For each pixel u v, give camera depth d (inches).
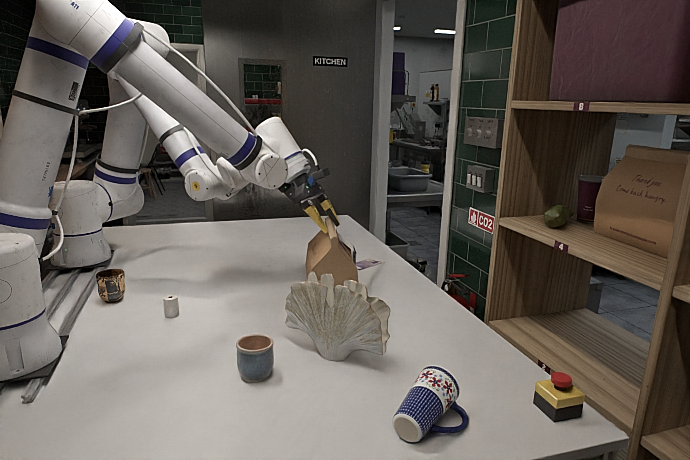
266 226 95.08
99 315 55.58
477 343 50.95
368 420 38.41
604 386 48.93
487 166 70.38
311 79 105.52
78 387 41.93
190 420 37.98
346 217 103.56
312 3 101.53
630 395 47.51
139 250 78.93
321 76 106.02
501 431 37.45
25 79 44.05
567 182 61.00
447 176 80.49
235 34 98.47
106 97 218.27
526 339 58.27
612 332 60.51
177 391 41.65
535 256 62.52
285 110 105.39
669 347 39.83
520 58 54.50
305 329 48.09
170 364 45.79
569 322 63.02
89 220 68.07
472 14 71.56
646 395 40.97
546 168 59.47
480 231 73.18
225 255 77.33
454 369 45.94
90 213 68.06
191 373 44.38
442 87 289.14
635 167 49.44
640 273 40.86
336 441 35.99
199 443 35.49
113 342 49.62
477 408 40.19
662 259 44.54
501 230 59.84
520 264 62.12
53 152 46.33
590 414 39.71
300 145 108.53
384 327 45.21
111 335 51.04
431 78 301.38
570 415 38.86
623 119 170.22
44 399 40.20
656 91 40.39
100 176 71.05
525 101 53.32
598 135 60.56
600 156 61.51
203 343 49.79
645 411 41.17
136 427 37.05
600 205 51.99
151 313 56.35
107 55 41.85
